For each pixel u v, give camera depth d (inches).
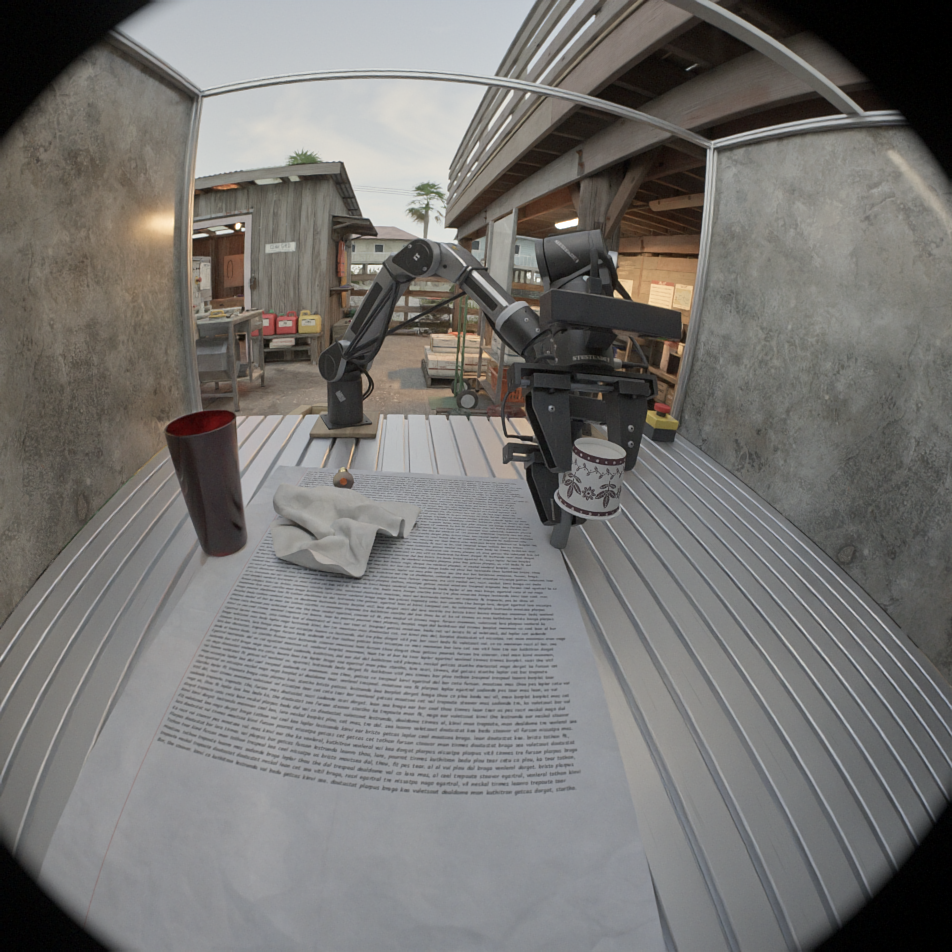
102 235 15.94
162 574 15.98
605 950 5.41
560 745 11.23
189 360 30.73
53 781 6.50
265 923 5.51
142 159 16.92
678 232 166.27
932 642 11.87
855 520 18.85
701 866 7.32
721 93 31.44
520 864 7.82
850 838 6.13
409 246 22.03
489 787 9.93
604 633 15.68
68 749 7.70
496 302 21.71
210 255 263.21
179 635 13.23
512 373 14.37
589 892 6.97
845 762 8.78
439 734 11.46
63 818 5.67
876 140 10.47
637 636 15.49
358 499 22.68
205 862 6.51
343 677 13.02
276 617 15.01
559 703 12.68
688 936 5.28
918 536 13.92
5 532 11.57
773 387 26.11
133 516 19.58
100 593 14.07
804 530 23.39
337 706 11.95
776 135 18.51
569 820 8.96
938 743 7.54
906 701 10.23
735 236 27.22
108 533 17.82
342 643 14.36
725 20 8.87
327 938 5.54
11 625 10.77
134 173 16.73
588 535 21.89
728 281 29.44
